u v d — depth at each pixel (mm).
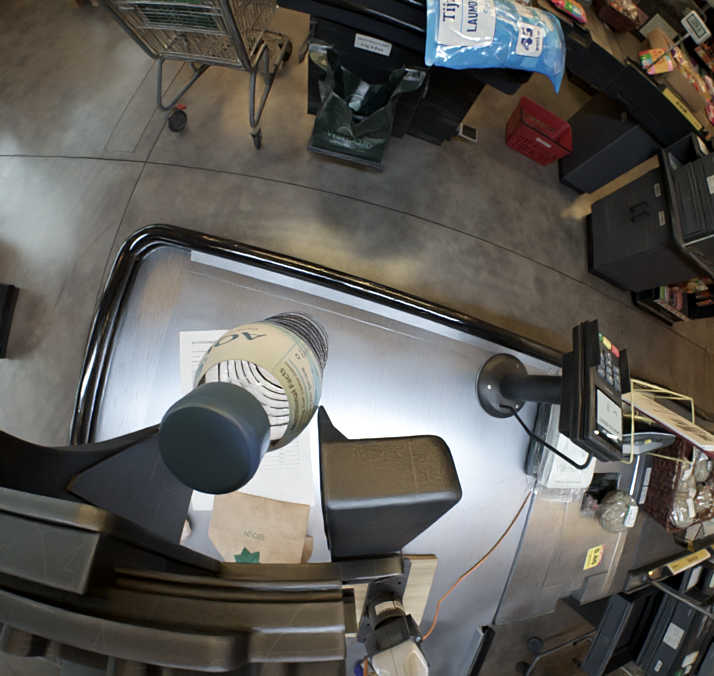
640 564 596
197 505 407
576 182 1581
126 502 73
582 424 275
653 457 608
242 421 76
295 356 122
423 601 455
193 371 418
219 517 398
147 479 85
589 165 1402
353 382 467
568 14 685
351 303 470
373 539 53
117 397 402
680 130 877
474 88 1027
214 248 403
